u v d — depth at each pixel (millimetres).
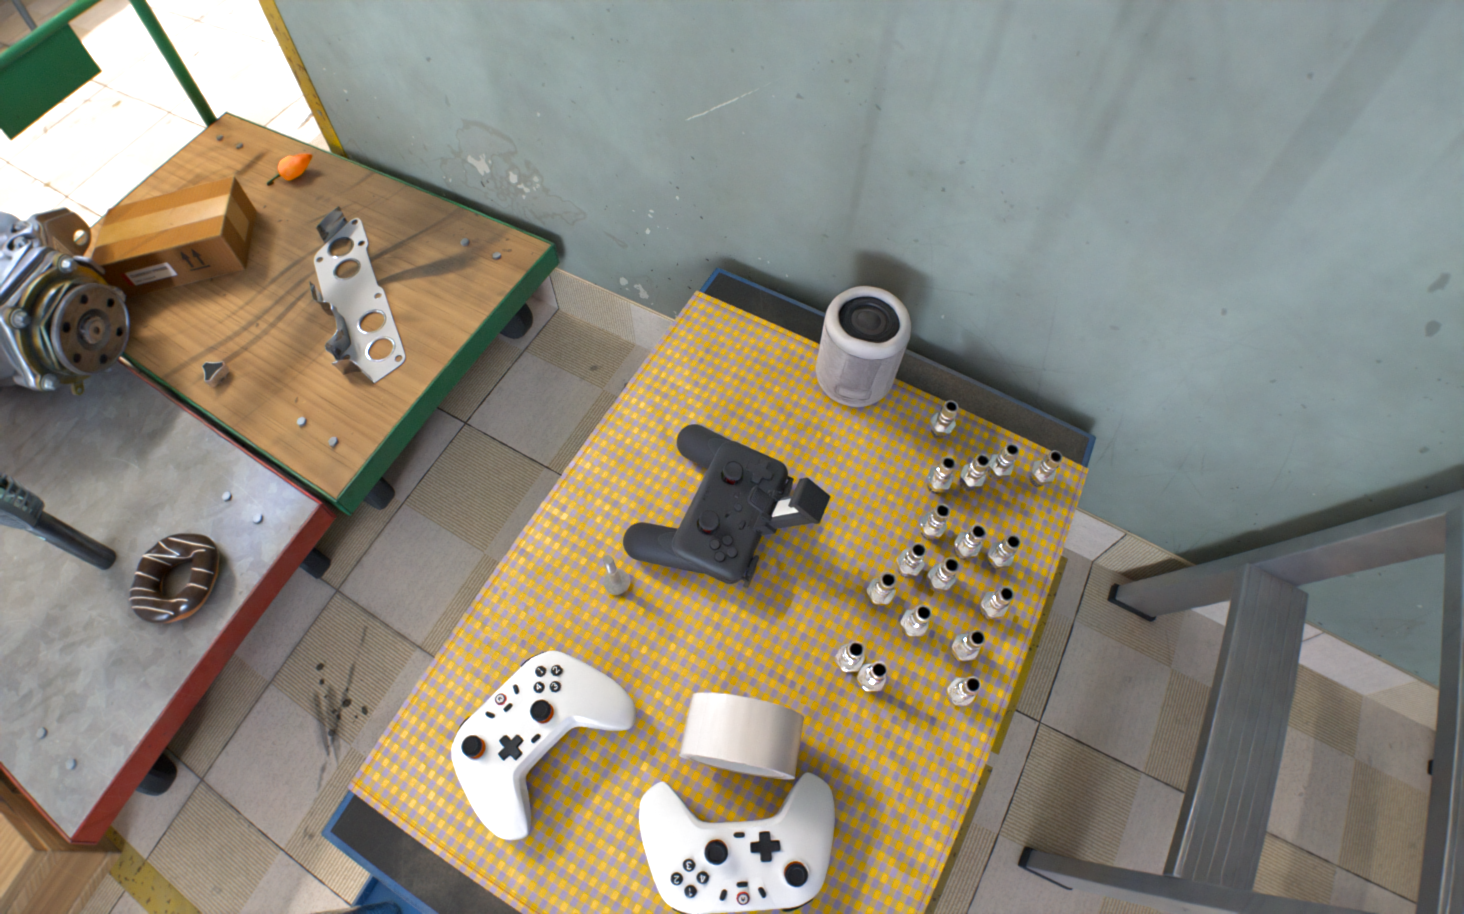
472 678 639
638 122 776
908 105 603
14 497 607
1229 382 652
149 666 722
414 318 950
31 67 875
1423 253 460
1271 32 412
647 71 711
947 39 537
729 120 715
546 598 677
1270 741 666
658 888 537
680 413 773
